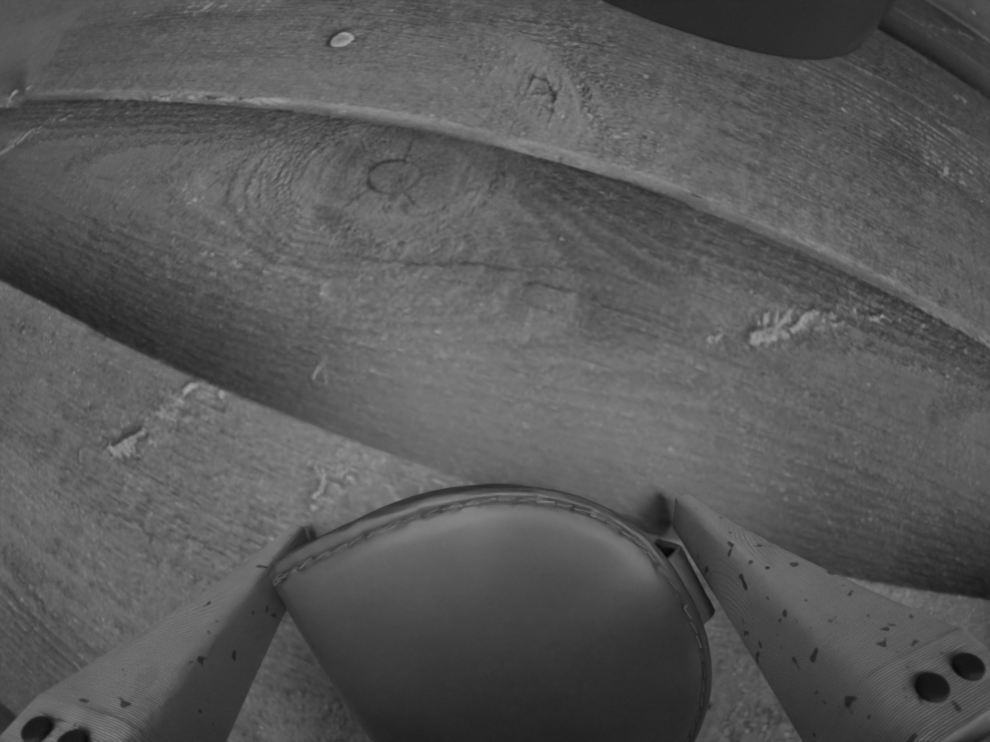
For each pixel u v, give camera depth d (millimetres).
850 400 112
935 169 133
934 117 141
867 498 105
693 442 111
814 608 51
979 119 144
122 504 108
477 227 125
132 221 131
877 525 103
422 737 69
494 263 123
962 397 111
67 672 94
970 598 94
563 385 115
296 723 94
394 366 117
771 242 124
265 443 112
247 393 115
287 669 98
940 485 104
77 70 157
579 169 130
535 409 113
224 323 120
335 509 108
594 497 108
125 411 115
